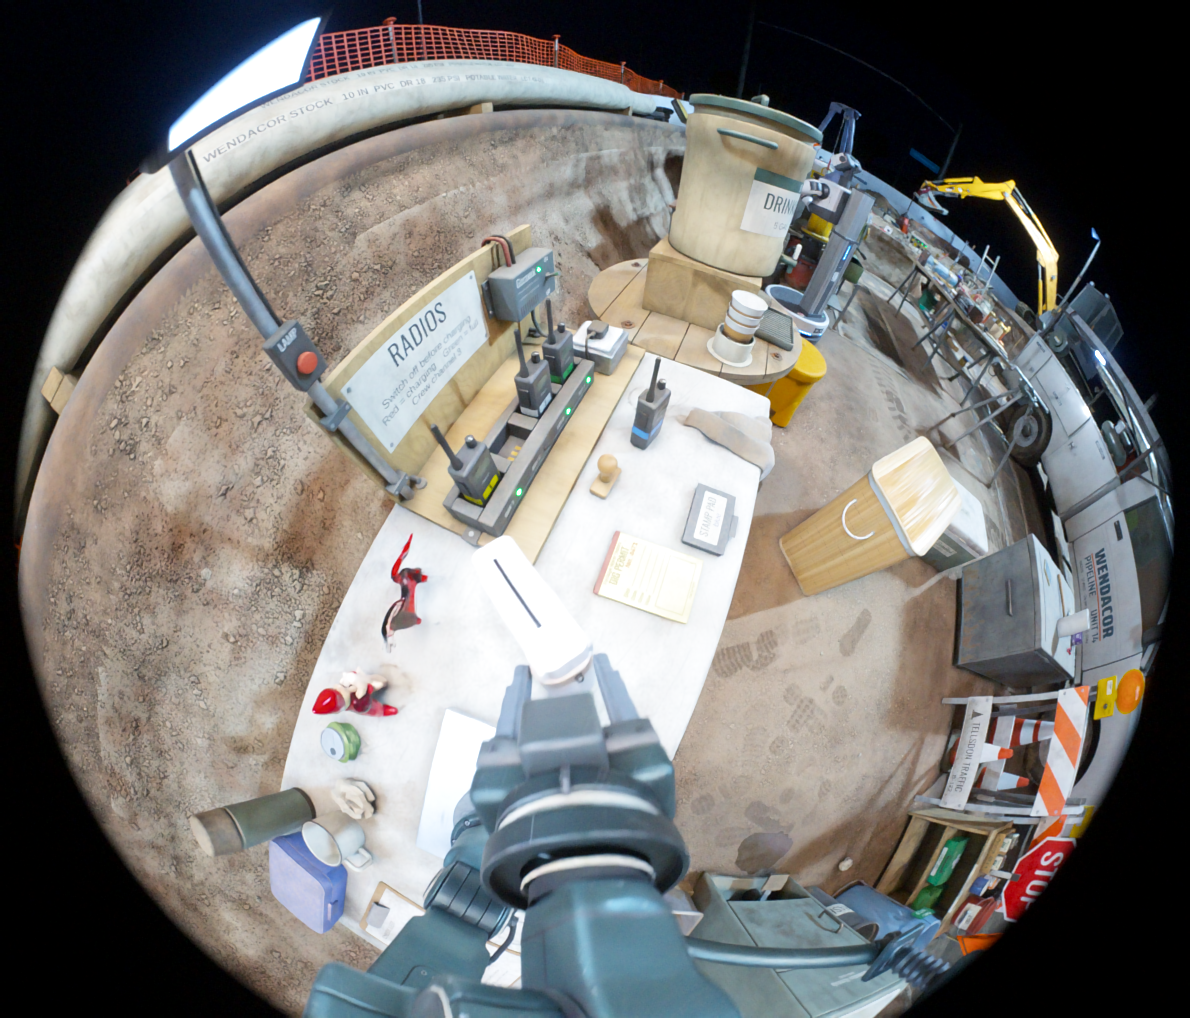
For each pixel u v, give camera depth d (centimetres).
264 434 57.7
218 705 45.8
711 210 49.9
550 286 55.9
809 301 155.9
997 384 254.9
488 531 48.1
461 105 59.0
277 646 66.5
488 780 10.0
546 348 48.7
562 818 6.8
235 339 38.6
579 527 52.5
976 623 91.5
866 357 195.1
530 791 8.5
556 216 133.1
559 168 109.3
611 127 114.4
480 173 76.4
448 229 82.2
